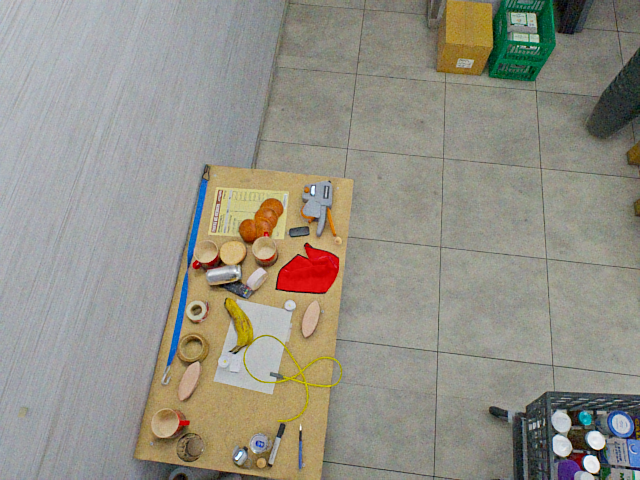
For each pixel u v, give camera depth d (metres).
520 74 3.188
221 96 2.094
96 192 1.150
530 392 2.426
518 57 2.996
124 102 1.237
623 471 1.681
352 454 2.325
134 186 1.349
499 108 3.099
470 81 3.185
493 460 2.308
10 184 0.855
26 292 0.933
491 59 3.190
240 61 2.348
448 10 3.081
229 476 2.106
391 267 2.691
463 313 2.586
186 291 1.749
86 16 1.028
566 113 3.079
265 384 1.627
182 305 1.734
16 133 0.856
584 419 1.802
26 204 0.904
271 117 3.090
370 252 2.726
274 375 1.626
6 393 0.906
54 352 1.049
